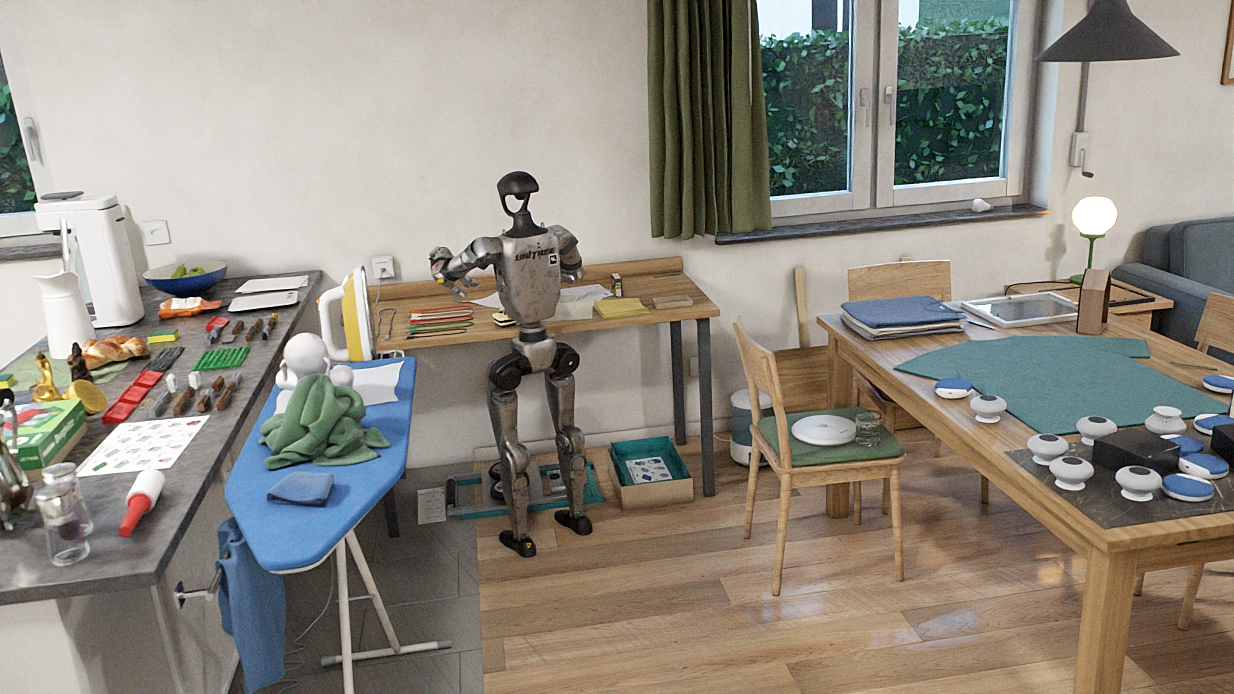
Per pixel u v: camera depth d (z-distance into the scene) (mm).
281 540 1806
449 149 3784
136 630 2079
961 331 3122
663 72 3697
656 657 2829
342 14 3575
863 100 4113
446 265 3164
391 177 3781
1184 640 2761
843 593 3083
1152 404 2472
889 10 4023
